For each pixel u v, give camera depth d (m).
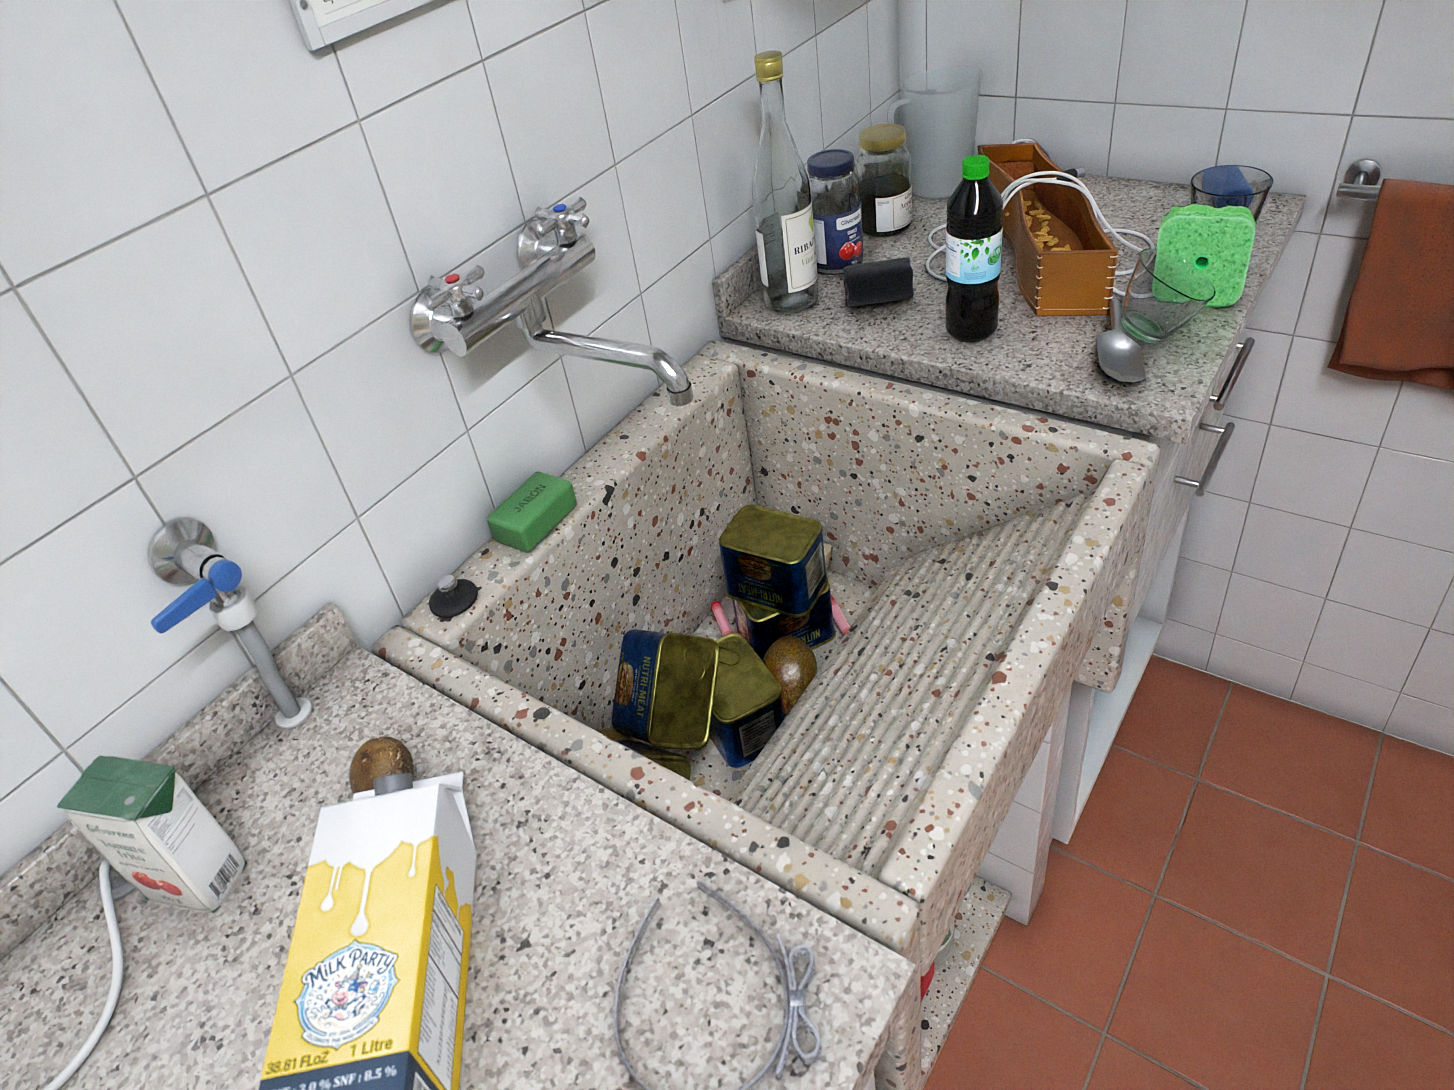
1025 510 1.125
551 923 0.696
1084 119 1.430
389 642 0.972
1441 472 1.422
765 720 1.141
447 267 0.930
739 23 1.191
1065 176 1.265
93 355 0.695
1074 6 1.352
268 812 0.810
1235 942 1.504
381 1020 0.568
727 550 1.205
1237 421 1.558
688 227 1.218
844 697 1.050
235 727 0.857
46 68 0.628
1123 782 1.737
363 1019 0.570
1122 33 1.337
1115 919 1.558
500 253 0.980
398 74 0.832
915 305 1.260
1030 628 0.857
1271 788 1.684
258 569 0.851
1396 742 1.712
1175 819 1.669
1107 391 1.060
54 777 0.754
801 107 1.353
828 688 1.101
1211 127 1.338
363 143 0.823
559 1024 0.641
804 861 0.724
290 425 0.839
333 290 0.837
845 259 1.333
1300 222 1.341
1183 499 1.427
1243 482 1.612
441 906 0.649
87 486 0.716
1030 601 0.944
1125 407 1.038
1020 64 1.438
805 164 1.403
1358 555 1.568
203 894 0.731
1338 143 1.264
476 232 0.947
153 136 0.689
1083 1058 1.417
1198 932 1.523
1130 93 1.373
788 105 1.326
